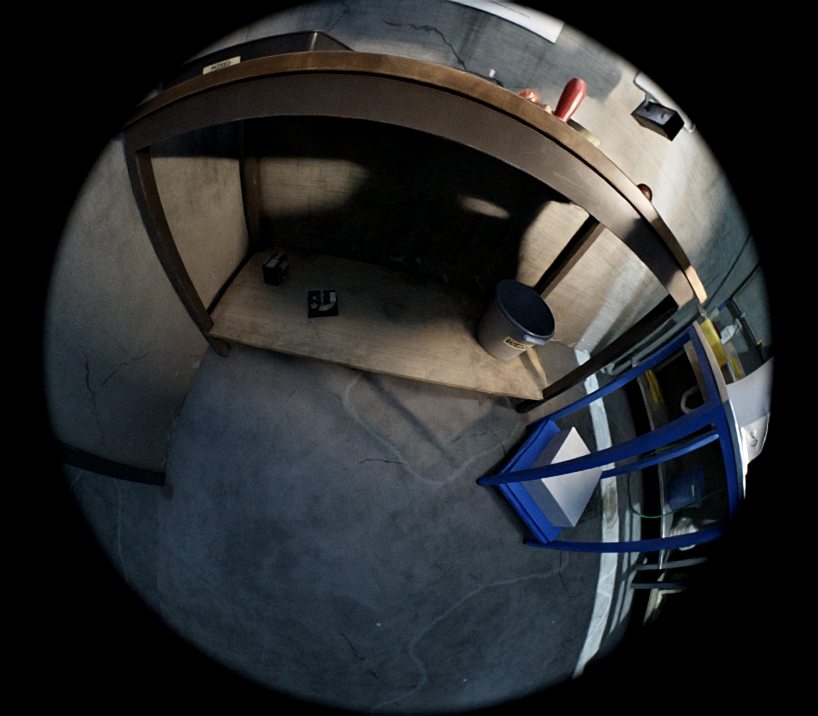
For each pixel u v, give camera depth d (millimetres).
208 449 561
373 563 531
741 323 431
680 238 498
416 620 431
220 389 675
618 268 769
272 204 705
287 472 618
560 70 218
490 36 185
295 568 458
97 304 194
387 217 772
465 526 656
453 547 607
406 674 268
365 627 387
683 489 556
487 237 801
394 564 542
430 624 426
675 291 287
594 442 977
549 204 633
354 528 582
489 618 451
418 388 894
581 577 556
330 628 358
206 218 512
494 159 544
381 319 802
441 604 479
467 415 886
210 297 682
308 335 697
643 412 1266
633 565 570
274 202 699
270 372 768
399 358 740
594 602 458
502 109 148
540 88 298
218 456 563
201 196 441
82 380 161
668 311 347
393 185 664
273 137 478
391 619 422
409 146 543
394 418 809
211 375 686
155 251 348
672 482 678
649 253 249
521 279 947
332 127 481
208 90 90
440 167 596
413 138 519
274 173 596
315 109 163
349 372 855
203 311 546
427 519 647
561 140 159
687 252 527
